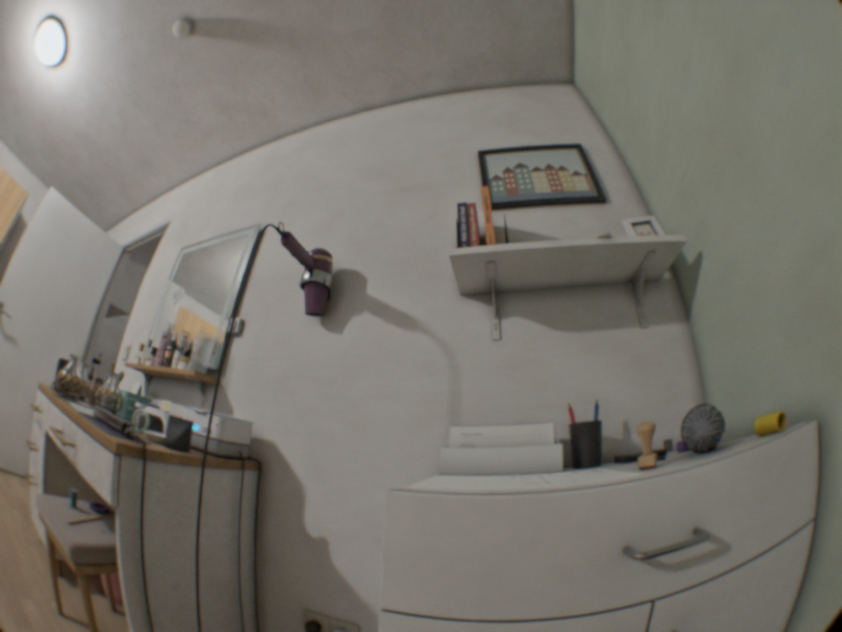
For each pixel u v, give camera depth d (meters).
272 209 1.277
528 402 0.686
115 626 0.277
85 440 0.407
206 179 1.709
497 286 0.799
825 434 0.141
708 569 0.164
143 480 0.396
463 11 0.947
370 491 0.684
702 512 0.206
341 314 0.929
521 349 0.745
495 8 0.914
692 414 0.344
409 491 0.337
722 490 0.206
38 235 1.052
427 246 0.955
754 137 0.277
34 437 0.530
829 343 0.165
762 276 0.339
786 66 0.120
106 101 1.058
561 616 0.206
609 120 0.933
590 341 0.703
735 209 0.395
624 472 0.335
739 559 0.147
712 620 0.115
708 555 0.174
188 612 0.360
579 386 0.667
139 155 1.532
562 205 0.895
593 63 0.889
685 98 0.450
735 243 0.415
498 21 0.971
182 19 0.791
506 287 0.801
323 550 0.634
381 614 0.254
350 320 0.911
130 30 0.726
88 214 1.981
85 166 1.463
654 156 0.690
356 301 0.935
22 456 0.725
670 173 0.627
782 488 0.158
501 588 0.244
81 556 0.253
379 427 0.752
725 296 0.469
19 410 0.808
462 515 0.295
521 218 0.912
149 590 0.304
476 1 0.896
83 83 0.857
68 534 0.268
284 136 1.592
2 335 0.756
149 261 2.828
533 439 0.565
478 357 0.767
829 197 0.137
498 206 0.936
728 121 0.335
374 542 0.622
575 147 0.978
